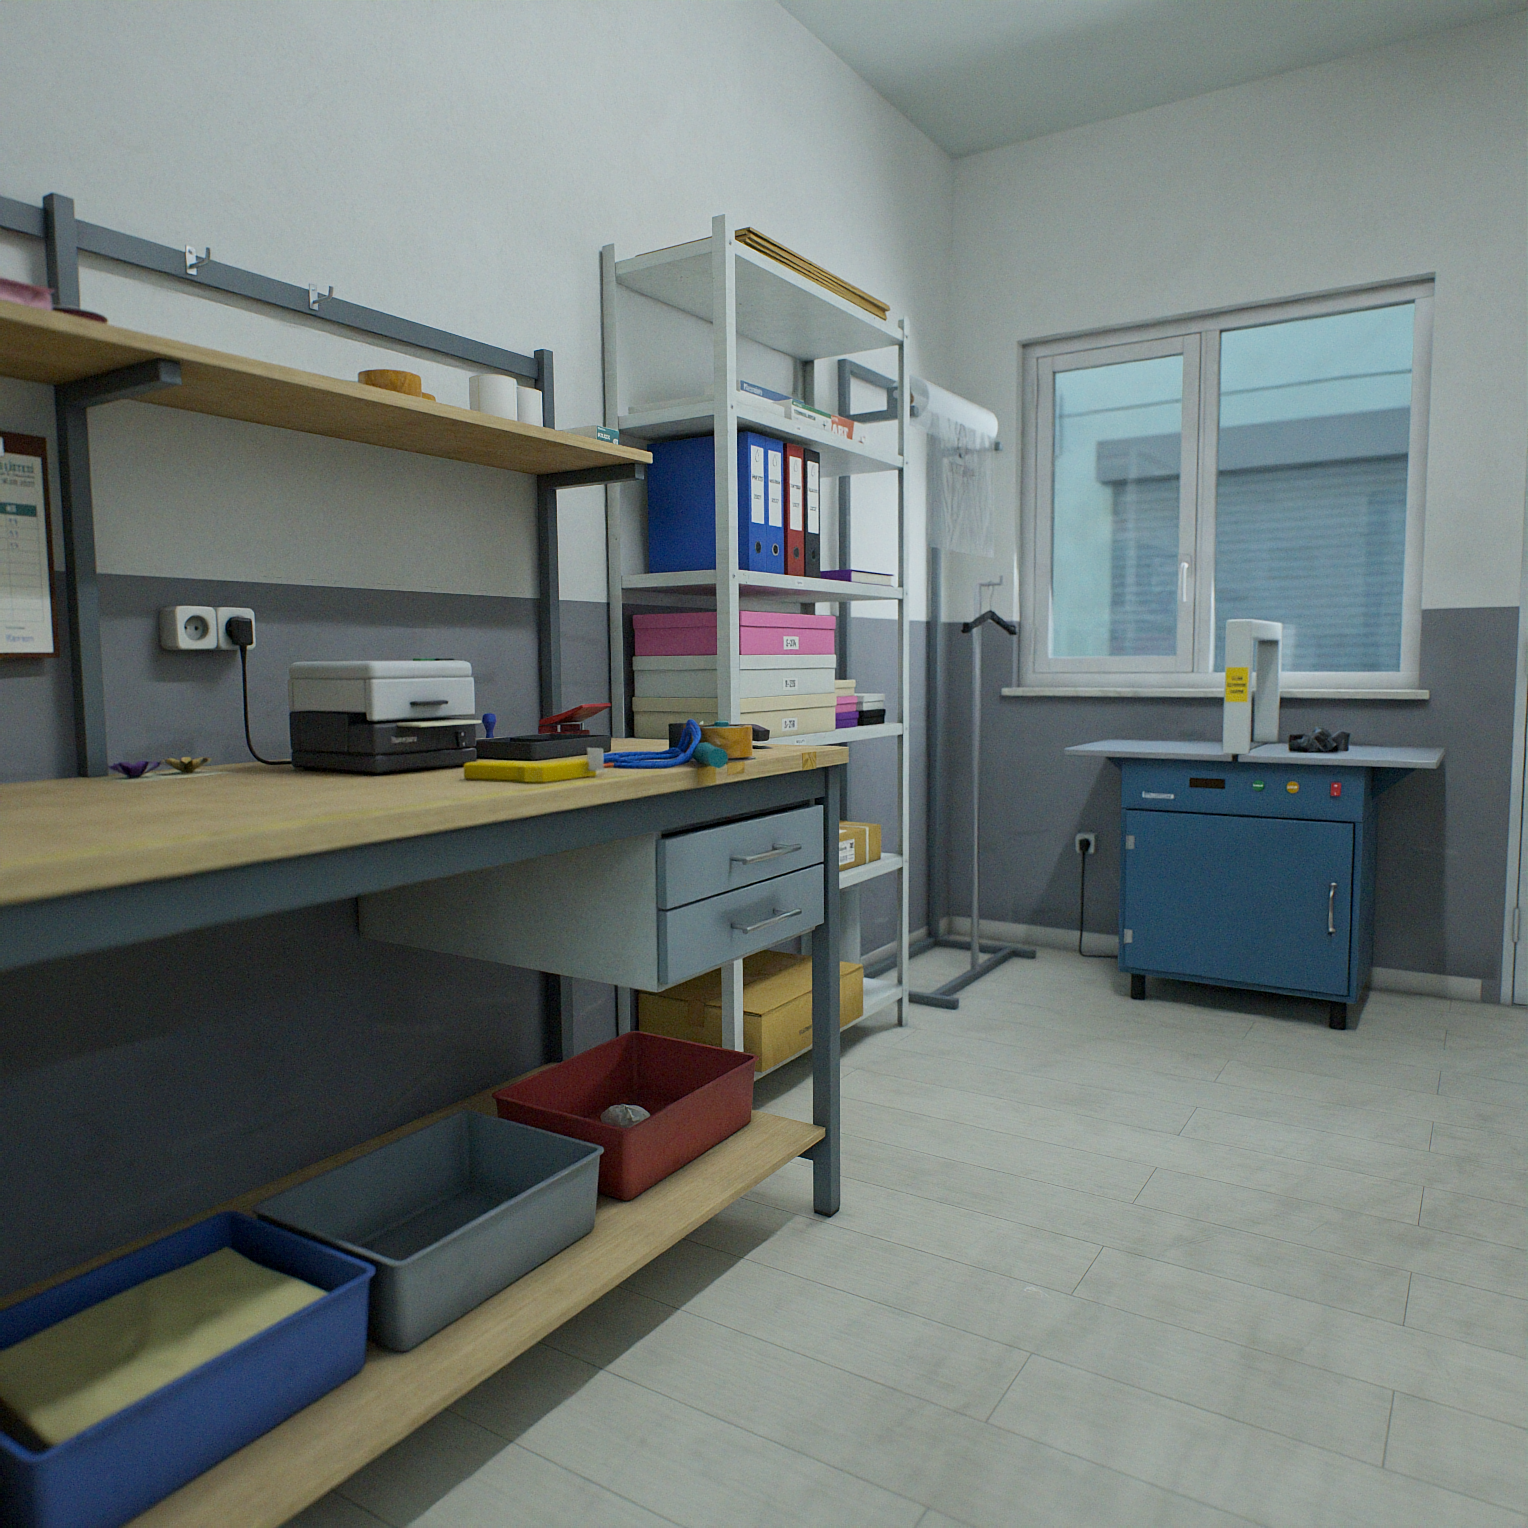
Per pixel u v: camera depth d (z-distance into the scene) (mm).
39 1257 1678
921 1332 1815
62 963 1689
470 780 1581
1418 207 3435
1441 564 3475
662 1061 2308
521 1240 1641
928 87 3666
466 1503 1454
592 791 1530
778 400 2923
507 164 2364
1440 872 3541
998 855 4320
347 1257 1462
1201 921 3396
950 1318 1852
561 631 2555
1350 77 3503
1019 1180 2340
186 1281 1458
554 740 1990
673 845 1728
